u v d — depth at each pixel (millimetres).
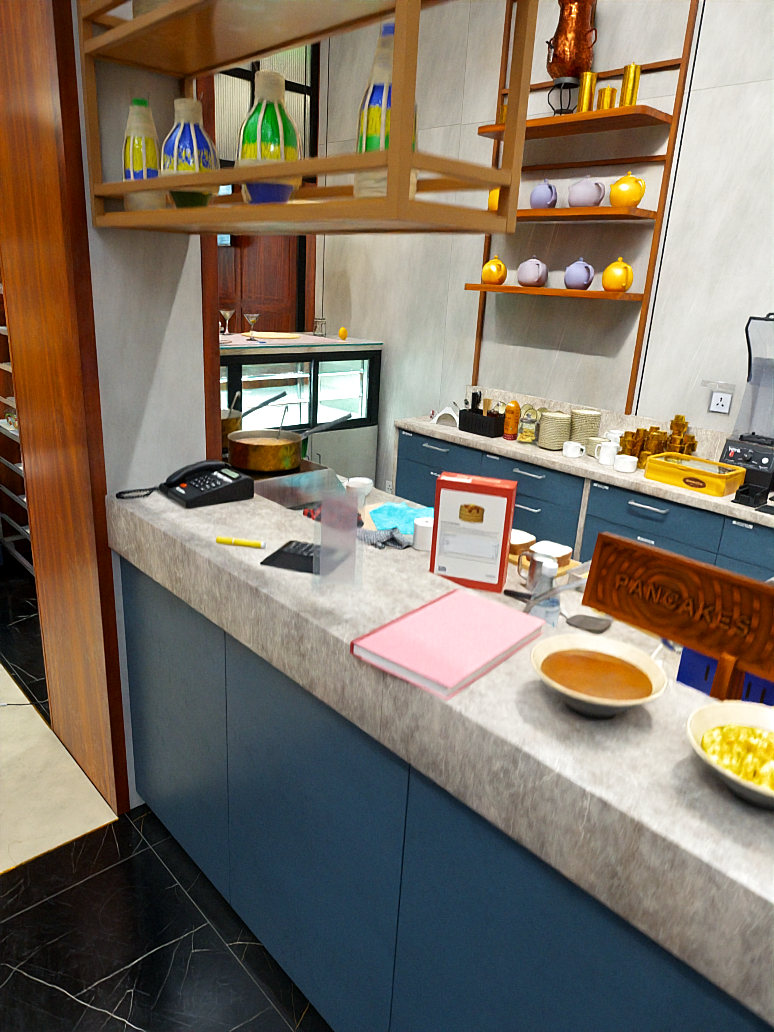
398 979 1439
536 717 1117
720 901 848
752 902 819
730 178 3177
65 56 1699
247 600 1555
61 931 1969
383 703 1263
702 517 2915
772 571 2751
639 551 1319
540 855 1050
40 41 1741
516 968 1176
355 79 4736
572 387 3951
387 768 1339
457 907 1260
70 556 2269
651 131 3392
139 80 1825
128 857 2226
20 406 2371
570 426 3554
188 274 2050
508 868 1148
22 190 2007
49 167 1839
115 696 2258
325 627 1363
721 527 2865
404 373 4890
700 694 1206
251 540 1733
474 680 1206
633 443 3364
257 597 1521
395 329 4878
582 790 971
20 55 1847
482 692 1176
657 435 3349
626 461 3208
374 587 1549
